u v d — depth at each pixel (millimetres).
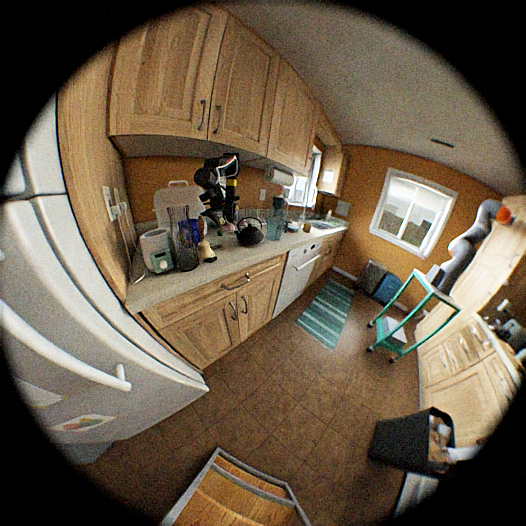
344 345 1050
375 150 1066
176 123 230
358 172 1416
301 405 614
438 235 857
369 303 1623
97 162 102
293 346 1039
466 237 276
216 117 300
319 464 252
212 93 215
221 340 690
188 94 175
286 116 474
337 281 2048
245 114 356
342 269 2265
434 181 663
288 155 684
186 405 478
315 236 908
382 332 940
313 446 361
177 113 207
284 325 1231
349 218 1846
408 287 1392
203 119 259
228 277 505
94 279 128
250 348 984
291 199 1590
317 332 1178
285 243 671
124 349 149
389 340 824
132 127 142
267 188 1084
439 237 857
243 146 464
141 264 351
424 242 1118
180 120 231
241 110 332
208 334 568
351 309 1496
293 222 1273
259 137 482
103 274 159
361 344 1047
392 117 422
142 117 141
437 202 746
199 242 427
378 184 1285
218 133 354
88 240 113
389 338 820
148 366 204
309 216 1923
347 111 632
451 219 650
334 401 618
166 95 135
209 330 560
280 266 775
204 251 426
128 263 308
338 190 1629
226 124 349
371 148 1090
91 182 99
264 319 1046
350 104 522
